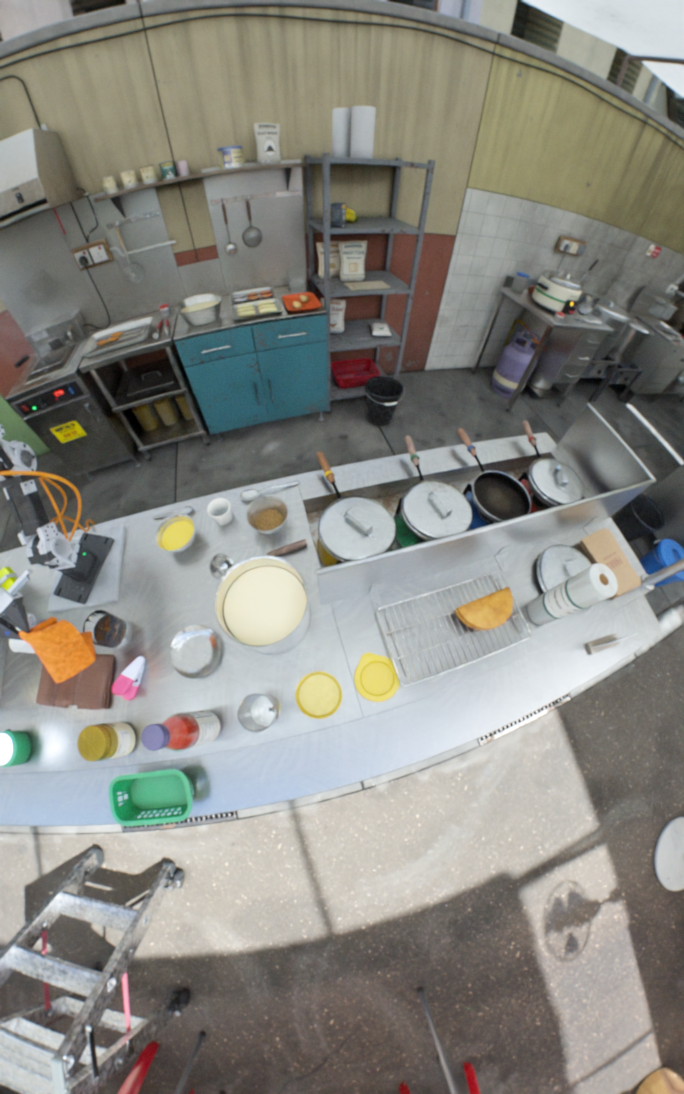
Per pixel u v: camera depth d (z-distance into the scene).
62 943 0.701
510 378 2.315
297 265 1.657
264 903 0.914
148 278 1.459
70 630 0.509
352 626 0.712
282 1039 0.580
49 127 0.654
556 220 1.545
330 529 0.784
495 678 0.676
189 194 1.150
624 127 0.924
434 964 0.760
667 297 2.055
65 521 1.857
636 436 2.366
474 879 0.946
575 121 0.952
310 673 0.610
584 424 0.870
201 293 1.647
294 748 0.609
